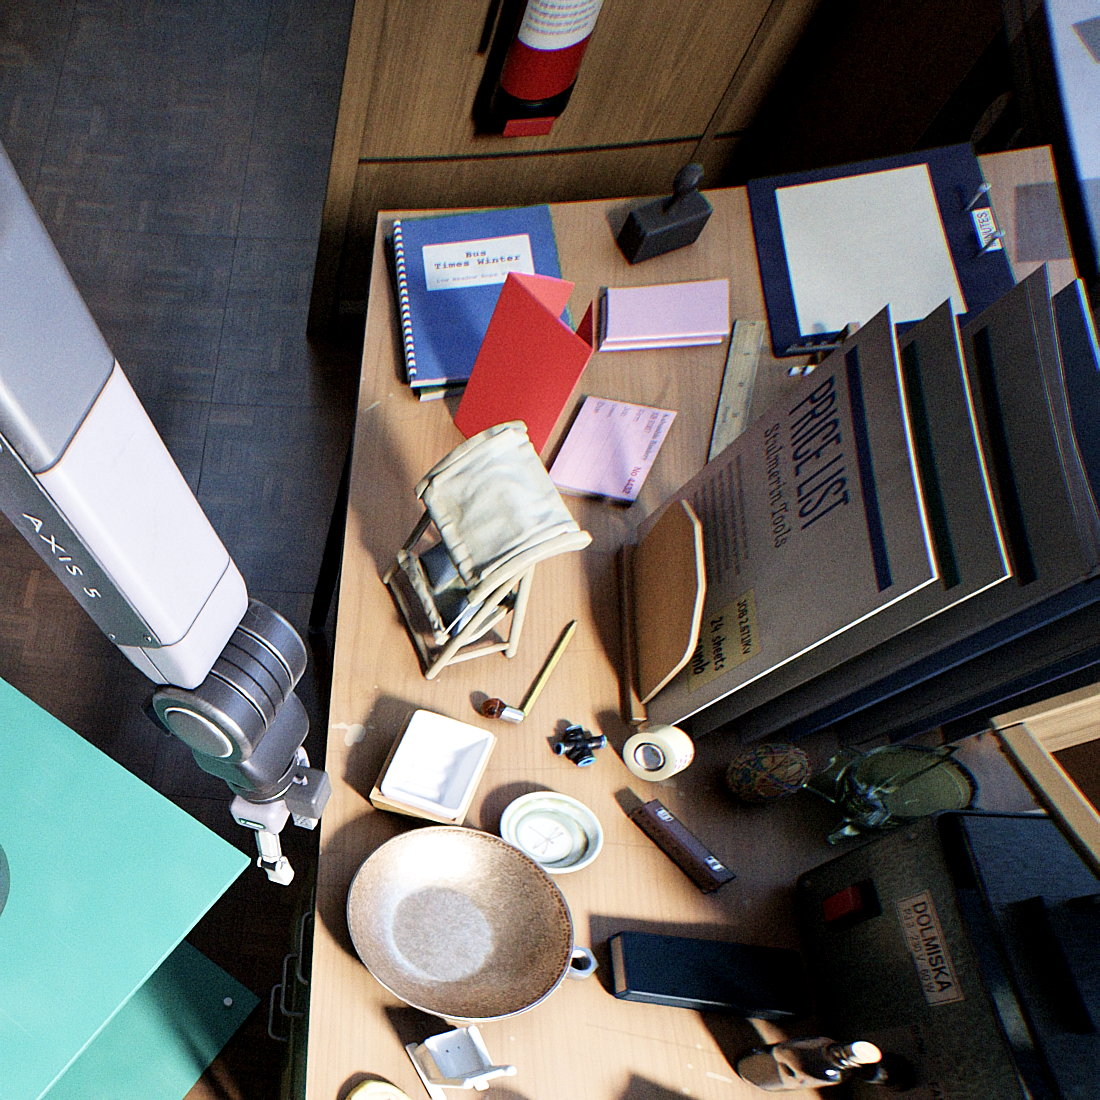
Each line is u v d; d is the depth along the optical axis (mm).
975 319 755
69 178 2467
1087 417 691
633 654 866
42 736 889
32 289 230
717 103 1823
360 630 911
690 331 1040
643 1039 713
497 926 755
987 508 658
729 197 1144
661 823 770
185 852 823
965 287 1048
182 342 2214
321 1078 703
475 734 795
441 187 1943
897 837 667
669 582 829
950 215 1094
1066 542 642
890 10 1598
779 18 1733
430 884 775
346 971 744
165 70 2627
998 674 717
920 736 825
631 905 764
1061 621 694
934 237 1082
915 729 793
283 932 1524
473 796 818
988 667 724
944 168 1124
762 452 807
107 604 298
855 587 682
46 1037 745
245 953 1508
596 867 781
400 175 1931
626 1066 704
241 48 2649
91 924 792
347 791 826
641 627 865
